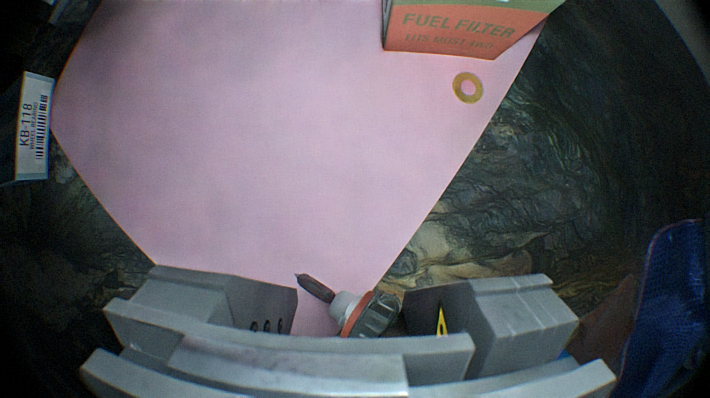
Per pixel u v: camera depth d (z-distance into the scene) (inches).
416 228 5.89
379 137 5.77
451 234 6.03
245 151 5.75
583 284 6.19
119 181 5.73
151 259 5.87
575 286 6.18
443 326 3.11
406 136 5.78
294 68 5.65
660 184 6.07
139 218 5.80
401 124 5.76
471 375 2.20
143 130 5.67
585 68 5.82
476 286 2.45
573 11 5.70
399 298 5.93
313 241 5.88
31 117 4.56
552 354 2.04
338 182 5.82
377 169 5.81
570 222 6.07
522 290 2.41
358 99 5.72
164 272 2.34
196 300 2.14
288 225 5.86
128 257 5.97
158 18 5.47
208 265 5.89
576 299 6.21
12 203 5.77
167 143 5.70
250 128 5.72
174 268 2.44
